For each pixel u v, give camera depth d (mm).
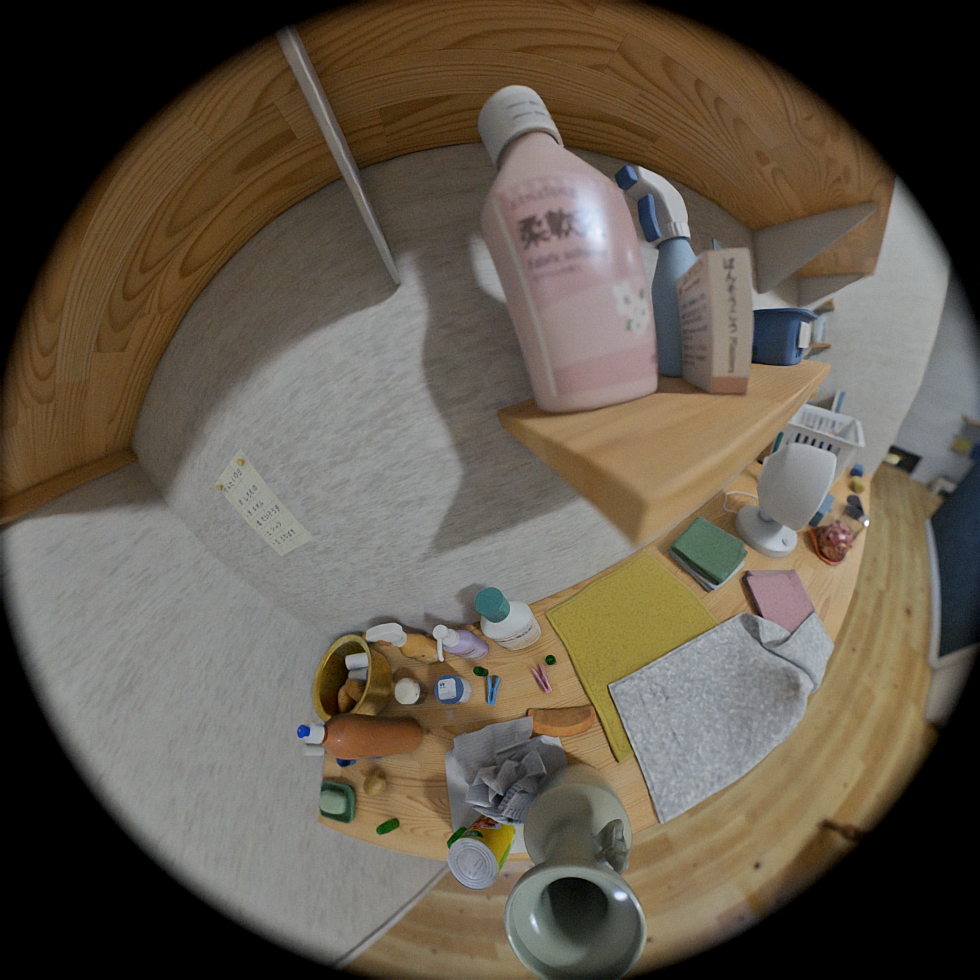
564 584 445
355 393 166
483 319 159
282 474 178
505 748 180
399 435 200
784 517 189
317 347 129
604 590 409
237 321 75
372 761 161
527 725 214
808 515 132
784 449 190
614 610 359
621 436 70
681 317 89
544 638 369
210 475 133
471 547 307
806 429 215
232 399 112
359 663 348
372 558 279
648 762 99
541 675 296
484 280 137
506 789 108
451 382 186
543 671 299
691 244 105
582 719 200
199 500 137
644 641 276
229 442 131
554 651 336
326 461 190
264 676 173
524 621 295
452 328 158
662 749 106
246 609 218
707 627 227
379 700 268
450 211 88
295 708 185
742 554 266
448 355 171
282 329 104
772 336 88
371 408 178
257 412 133
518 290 78
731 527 356
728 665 148
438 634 288
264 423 143
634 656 262
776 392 53
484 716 251
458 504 262
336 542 249
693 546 354
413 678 343
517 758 166
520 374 195
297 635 316
